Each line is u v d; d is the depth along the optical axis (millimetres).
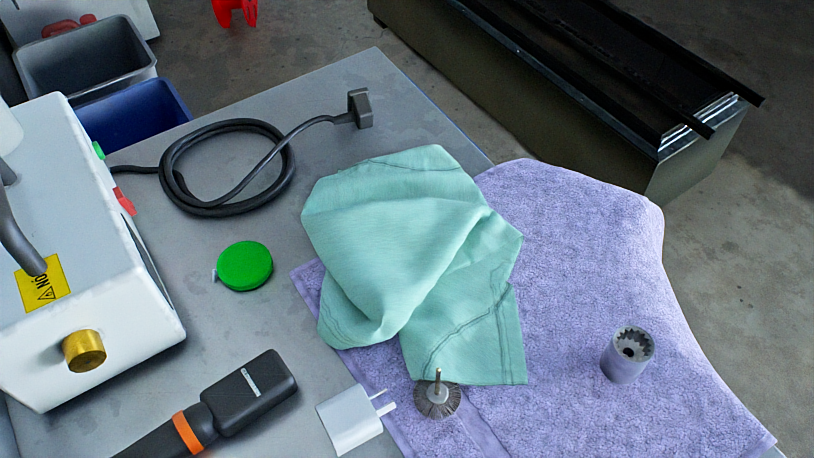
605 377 493
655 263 571
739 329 1458
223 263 555
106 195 469
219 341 522
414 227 552
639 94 1454
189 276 562
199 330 529
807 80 1988
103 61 1628
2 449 443
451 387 482
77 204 462
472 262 554
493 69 1737
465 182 614
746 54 2072
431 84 2003
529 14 1637
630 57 1664
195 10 2271
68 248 438
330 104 699
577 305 533
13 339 406
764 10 2220
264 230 593
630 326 475
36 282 421
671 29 2160
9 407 490
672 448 459
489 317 524
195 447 449
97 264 429
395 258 538
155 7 2286
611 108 1461
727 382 1380
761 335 1448
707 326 1464
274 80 2026
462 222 555
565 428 469
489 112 1862
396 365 502
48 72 1569
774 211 1669
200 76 2044
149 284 443
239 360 512
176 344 521
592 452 458
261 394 465
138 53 1639
